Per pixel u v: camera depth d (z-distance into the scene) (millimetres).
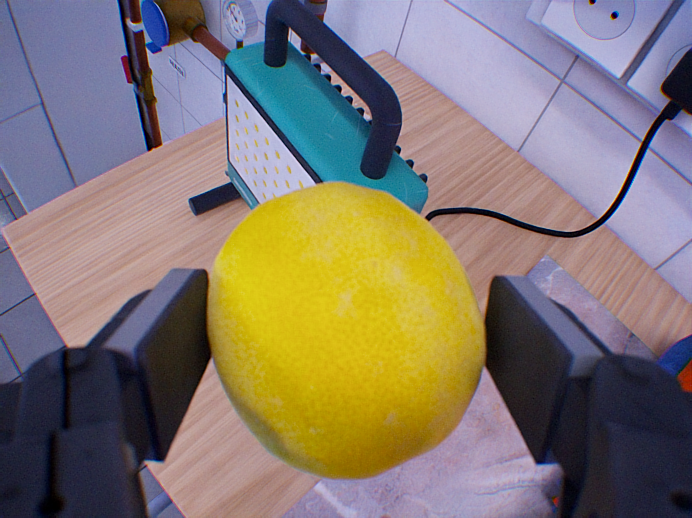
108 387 54
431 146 495
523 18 430
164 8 752
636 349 402
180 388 82
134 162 412
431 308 83
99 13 1020
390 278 82
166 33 771
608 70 350
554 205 484
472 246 432
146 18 788
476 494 311
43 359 59
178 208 395
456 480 314
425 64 550
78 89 1128
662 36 305
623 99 402
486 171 491
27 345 1143
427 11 506
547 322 78
